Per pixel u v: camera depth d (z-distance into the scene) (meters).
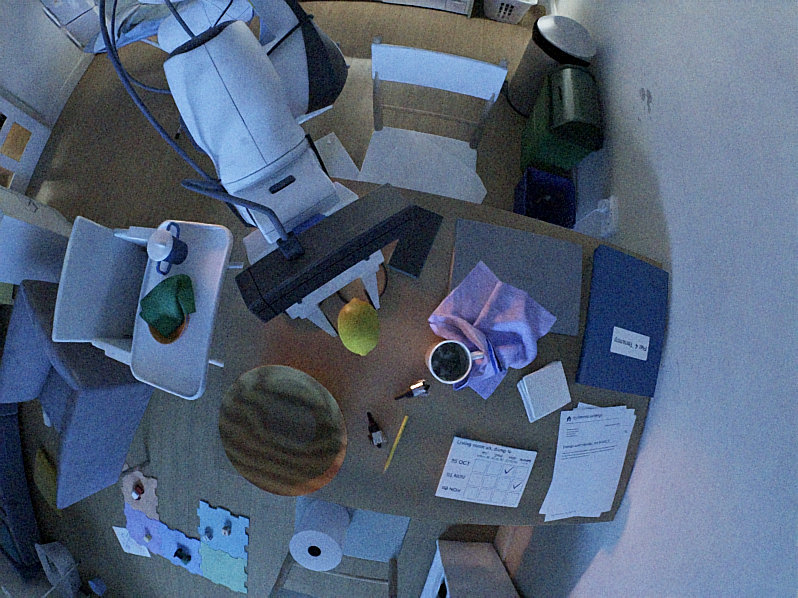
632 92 0.825
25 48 0.728
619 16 0.774
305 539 0.750
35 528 1.164
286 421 0.685
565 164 1.275
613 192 1.016
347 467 0.684
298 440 0.682
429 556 1.365
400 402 0.694
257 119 0.205
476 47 1.563
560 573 0.798
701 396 0.511
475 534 1.373
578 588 0.673
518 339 0.694
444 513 0.675
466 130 1.514
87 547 1.324
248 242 0.310
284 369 0.623
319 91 0.280
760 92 0.256
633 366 0.652
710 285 0.532
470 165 1.030
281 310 0.212
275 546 1.366
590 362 0.653
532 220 0.722
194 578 1.337
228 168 0.227
